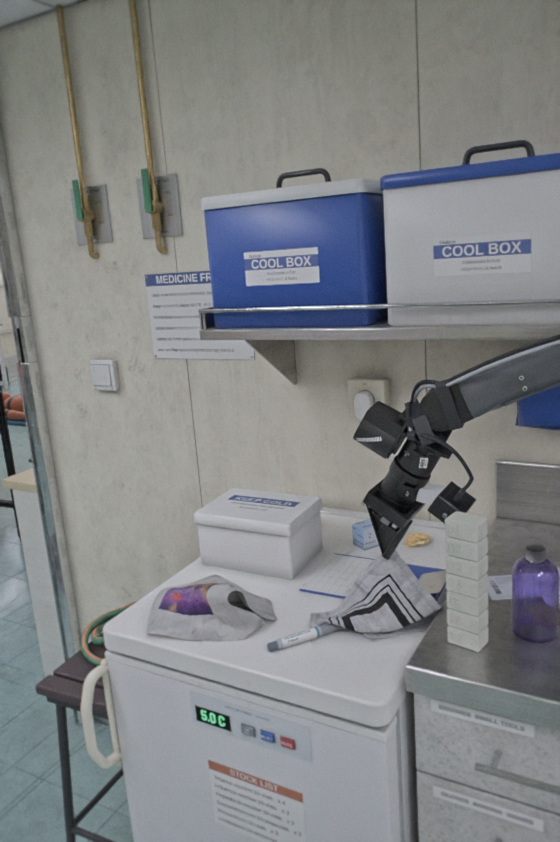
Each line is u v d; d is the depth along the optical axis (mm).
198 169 1568
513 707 869
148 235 1673
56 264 1851
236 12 1436
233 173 1527
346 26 1333
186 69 1524
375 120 1348
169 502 1853
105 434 1911
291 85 1415
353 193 1148
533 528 1332
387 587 1079
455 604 956
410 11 1270
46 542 2080
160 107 1580
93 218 1737
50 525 2062
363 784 955
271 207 1225
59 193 1788
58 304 1882
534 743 889
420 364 1419
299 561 1286
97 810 1868
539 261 1029
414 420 981
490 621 1025
